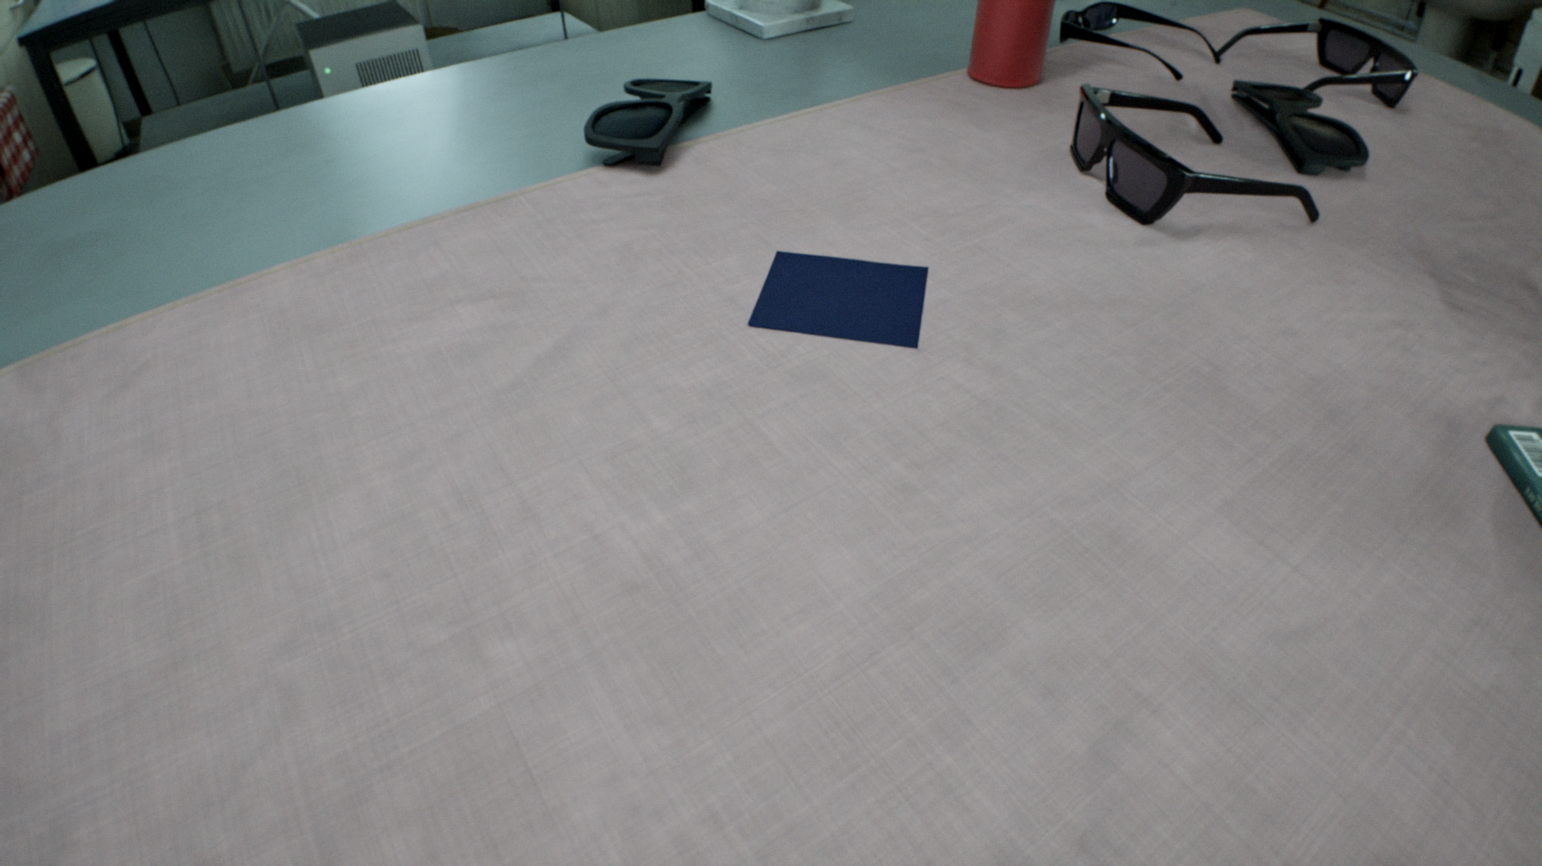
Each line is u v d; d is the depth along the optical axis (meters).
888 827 0.231
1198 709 0.256
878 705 0.260
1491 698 0.252
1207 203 0.520
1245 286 0.445
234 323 0.420
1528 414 0.365
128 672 0.262
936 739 0.251
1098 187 0.533
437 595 0.291
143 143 2.157
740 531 0.314
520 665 0.270
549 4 3.437
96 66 2.456
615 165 0.556
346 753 0.245
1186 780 0.239
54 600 0.283
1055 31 0.801
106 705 0.251
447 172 0.554
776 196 0.521
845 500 0.326
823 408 0.367
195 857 0.216
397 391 0.377
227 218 0.513
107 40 2.538
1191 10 0.890
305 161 0.577
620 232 0.487
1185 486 0.331
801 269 0.454
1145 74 0.708
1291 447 0.348
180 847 0.218
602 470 0.338
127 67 2.220
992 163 0.559
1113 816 0.231
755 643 0.277
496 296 0.436
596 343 0.404
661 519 0.318
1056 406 0.368
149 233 0.503
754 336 0.408
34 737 0.239
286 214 0.514
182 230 0.504
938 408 0.367
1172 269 0.457
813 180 0.538
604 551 0.307
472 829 0.229
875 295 0.435
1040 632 0.280
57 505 0.320
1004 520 0.318
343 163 0.571
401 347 0.402
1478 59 2.082
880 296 0.434
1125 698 0.260
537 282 0.446
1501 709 0.248
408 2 3.050
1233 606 0.286
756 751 0.248
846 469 0.339
